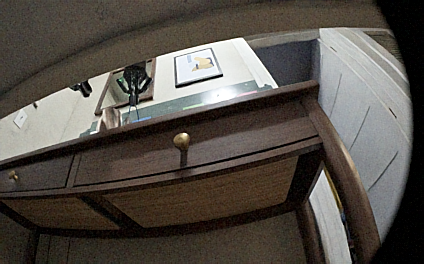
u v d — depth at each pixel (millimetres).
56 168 501
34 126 1110
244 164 362
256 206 580
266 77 1116
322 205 570
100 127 561
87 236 700
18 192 486
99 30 174
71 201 533
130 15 166
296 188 581
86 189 426
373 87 929
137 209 555
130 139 493
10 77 196
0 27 149
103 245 733
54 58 188
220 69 1286
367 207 212
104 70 178
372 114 967
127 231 681
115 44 162
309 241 462
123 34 176
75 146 515
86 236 701
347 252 412
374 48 988
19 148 951
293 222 590
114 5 158
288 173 459
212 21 150
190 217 604
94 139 499
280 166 433
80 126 1361
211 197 513
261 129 397
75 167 484
